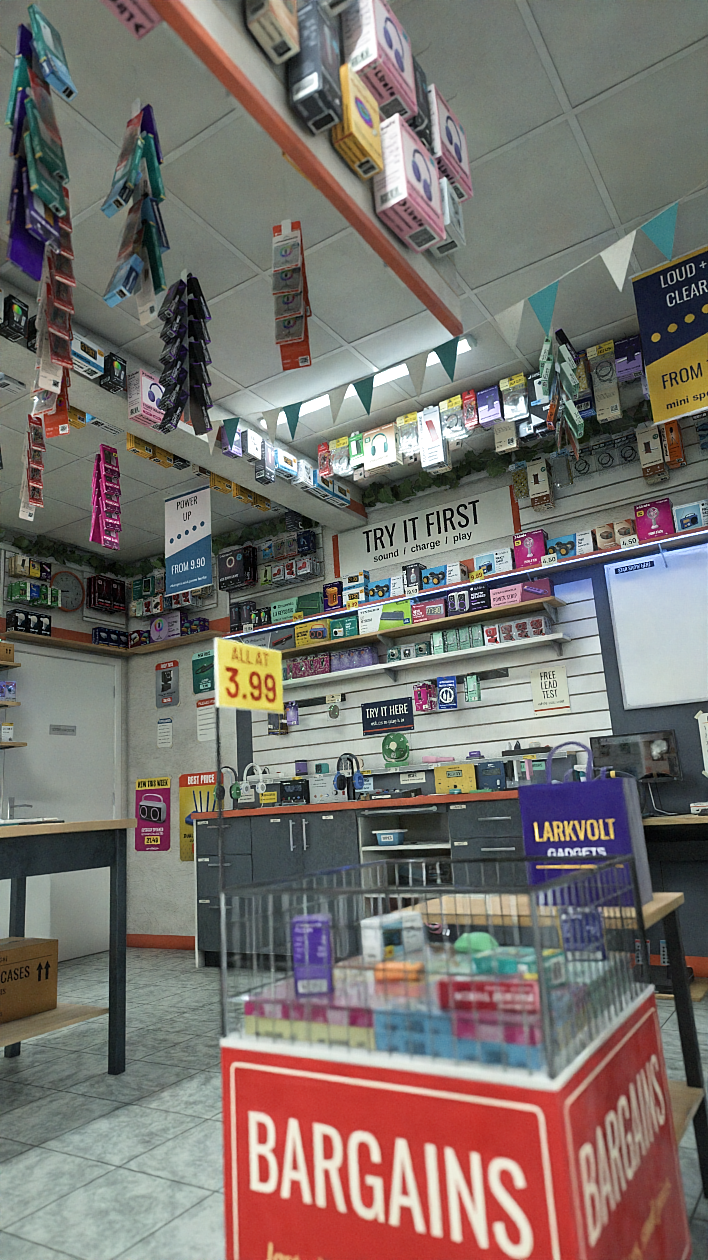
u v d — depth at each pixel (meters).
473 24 2.128
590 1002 1.297
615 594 4.148
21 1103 2.577
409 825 4.581
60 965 5.101
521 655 4.392
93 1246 1.677
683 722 3.885
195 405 2.796
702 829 3.768
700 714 3.844
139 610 5.919
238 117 2.357
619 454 4.248
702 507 3.846
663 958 3.515
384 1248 1.115
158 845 5.652
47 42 1.889
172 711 5.788
